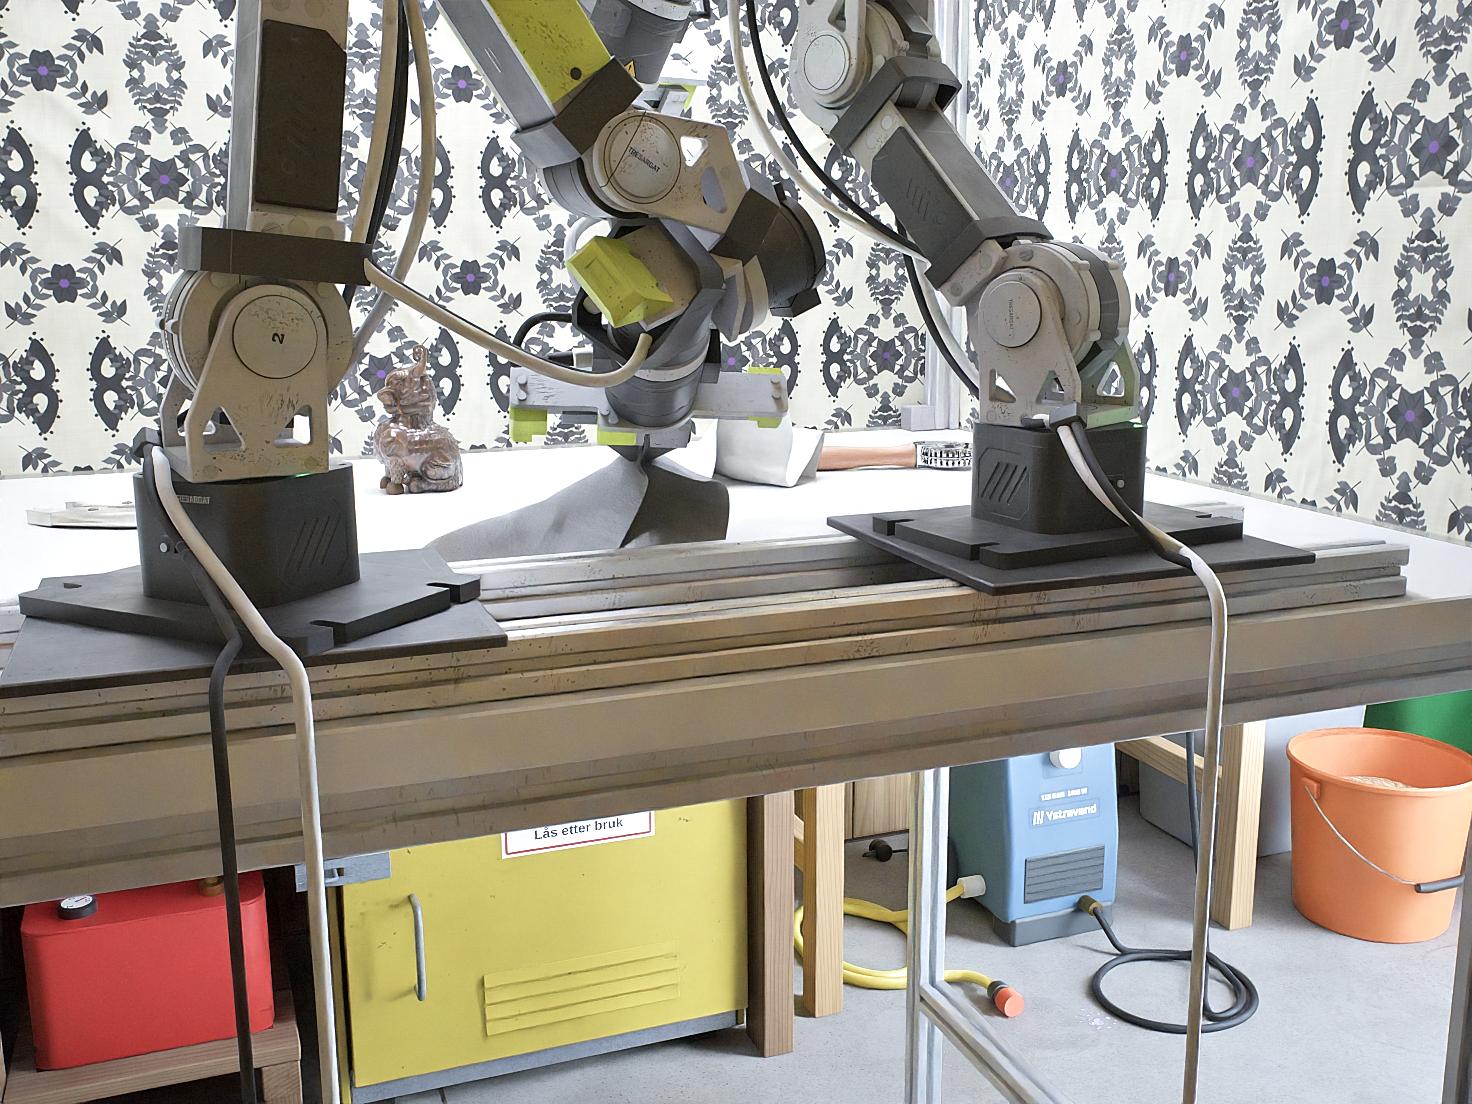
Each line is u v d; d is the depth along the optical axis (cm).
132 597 67.6
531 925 183.9
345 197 137.8
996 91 150.0
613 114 71.1
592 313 79.3
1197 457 124.5
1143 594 78.8
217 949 172.4
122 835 61.3
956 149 87.1
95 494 123.5
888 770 74.2
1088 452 75.8
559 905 184.7
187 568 66.0
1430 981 216.7
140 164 131.1
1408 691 86.1
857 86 86.1
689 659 69.3
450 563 81.4
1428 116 98.8
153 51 129.7
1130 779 289.7
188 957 171.3
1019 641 75.9
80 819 59.6
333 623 63.0
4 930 217.8
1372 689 85.1
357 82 136.3
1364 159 104.4
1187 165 122.7
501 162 142.4
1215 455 122.3
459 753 64.8
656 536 92.0
